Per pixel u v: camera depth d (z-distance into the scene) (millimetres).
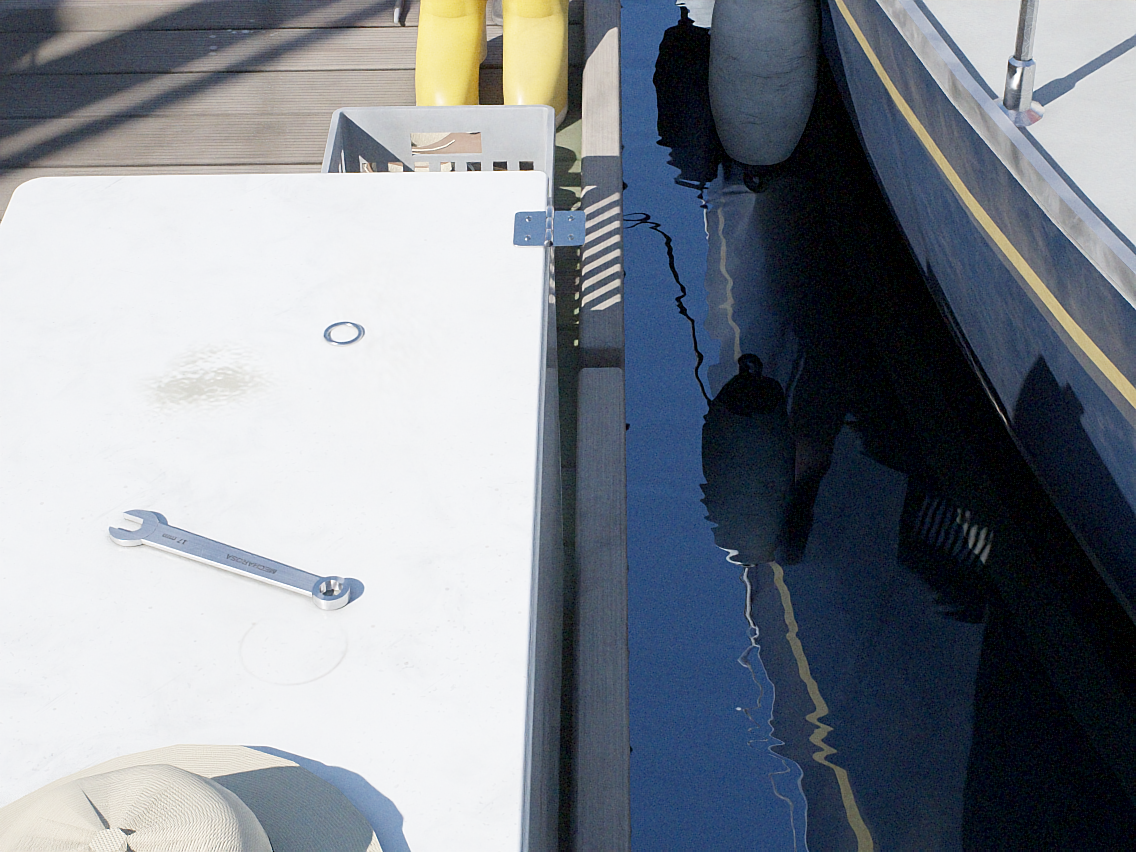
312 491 1707
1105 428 2789
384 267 1959
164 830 1298
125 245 1999
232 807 1323
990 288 3107
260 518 1682
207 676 1544
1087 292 2604
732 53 3866
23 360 1858
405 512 1683
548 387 1931
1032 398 3163
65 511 1695
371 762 1473
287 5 3605
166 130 3284
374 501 1695
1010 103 2821
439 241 1991
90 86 3405
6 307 1923
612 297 2793
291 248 1988
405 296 1921
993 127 2768
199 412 1792
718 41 3888
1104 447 2840
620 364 2730
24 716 1517
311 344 1866
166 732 1501
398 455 1740
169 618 1593
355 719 1506
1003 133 2739
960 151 2943
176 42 3513
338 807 1419
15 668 1555
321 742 1489
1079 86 2883
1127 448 2731
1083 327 2681
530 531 1662
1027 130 2803
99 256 1985
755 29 3818
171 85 3401
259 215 2034
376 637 1572
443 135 3176
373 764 1472
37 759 1483
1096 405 2781
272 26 3552
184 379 1828
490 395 1801
